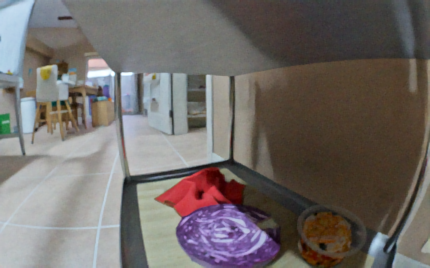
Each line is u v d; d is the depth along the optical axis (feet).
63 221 1.096
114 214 1.491
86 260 0.760
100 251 0.919
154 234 0.822
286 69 1.433
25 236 0.592
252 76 1.914
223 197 1.145
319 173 1.180
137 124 8.743
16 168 1.745
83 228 1.127
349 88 0.891
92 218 1.320
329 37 0.483
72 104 8.015
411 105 0.458
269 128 1.741
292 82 1.392
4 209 0.663
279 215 0.994
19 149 2.874
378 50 0.425
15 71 2.155
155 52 0.816
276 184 1.367
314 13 0.346
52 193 1.507
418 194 0.276
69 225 1.080
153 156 3.602
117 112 1.295
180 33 0.585
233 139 1.931
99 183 2.129
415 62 0.374
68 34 10.558
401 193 0.493
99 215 1.405
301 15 0.378
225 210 0.803
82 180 2.110
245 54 0.907
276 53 0.833
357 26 0.326
